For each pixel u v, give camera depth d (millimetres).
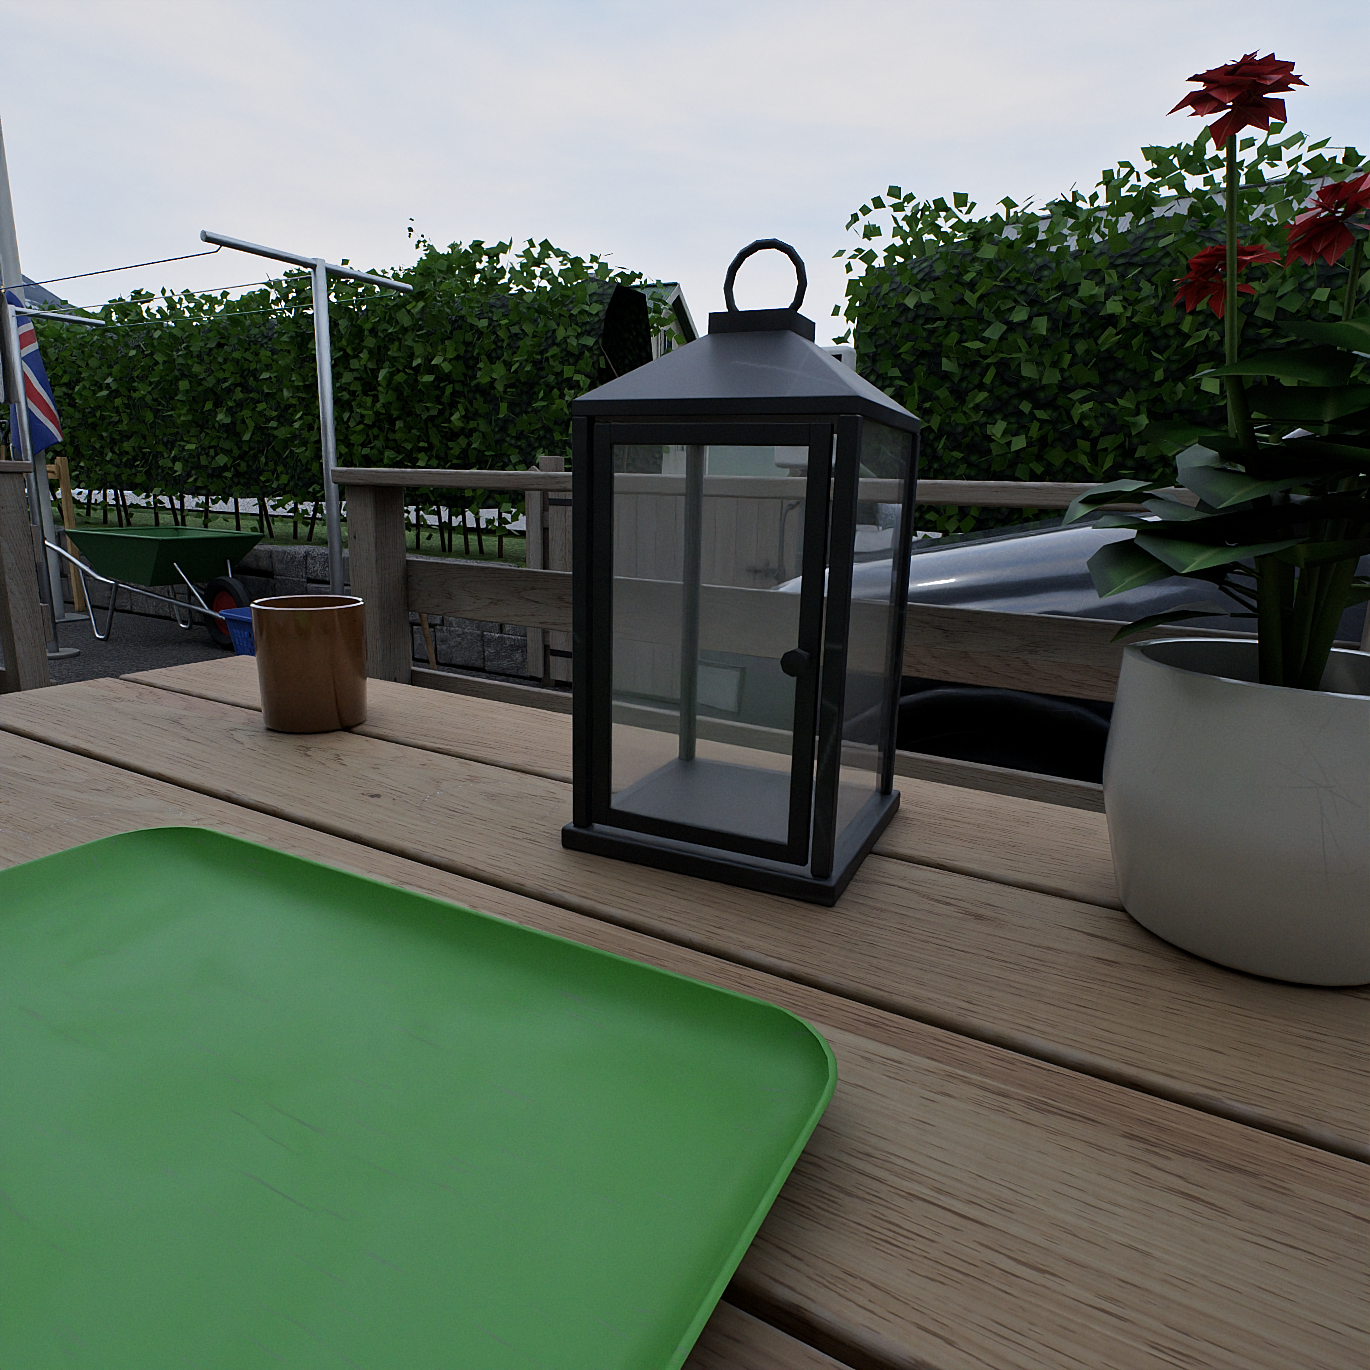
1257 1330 210
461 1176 243
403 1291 209
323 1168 245
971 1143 268
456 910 359
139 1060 288
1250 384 2834
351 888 384
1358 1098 292
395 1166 246
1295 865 335
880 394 459
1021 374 3158
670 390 412
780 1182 222
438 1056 293
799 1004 337
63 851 402
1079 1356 202
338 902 384
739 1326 208
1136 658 386
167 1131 257
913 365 3450
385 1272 213
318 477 5192
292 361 4983
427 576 1561
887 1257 227
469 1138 257
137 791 541
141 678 833
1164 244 2819
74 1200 232
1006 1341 206
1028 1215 242
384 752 630
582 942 378
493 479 1333
